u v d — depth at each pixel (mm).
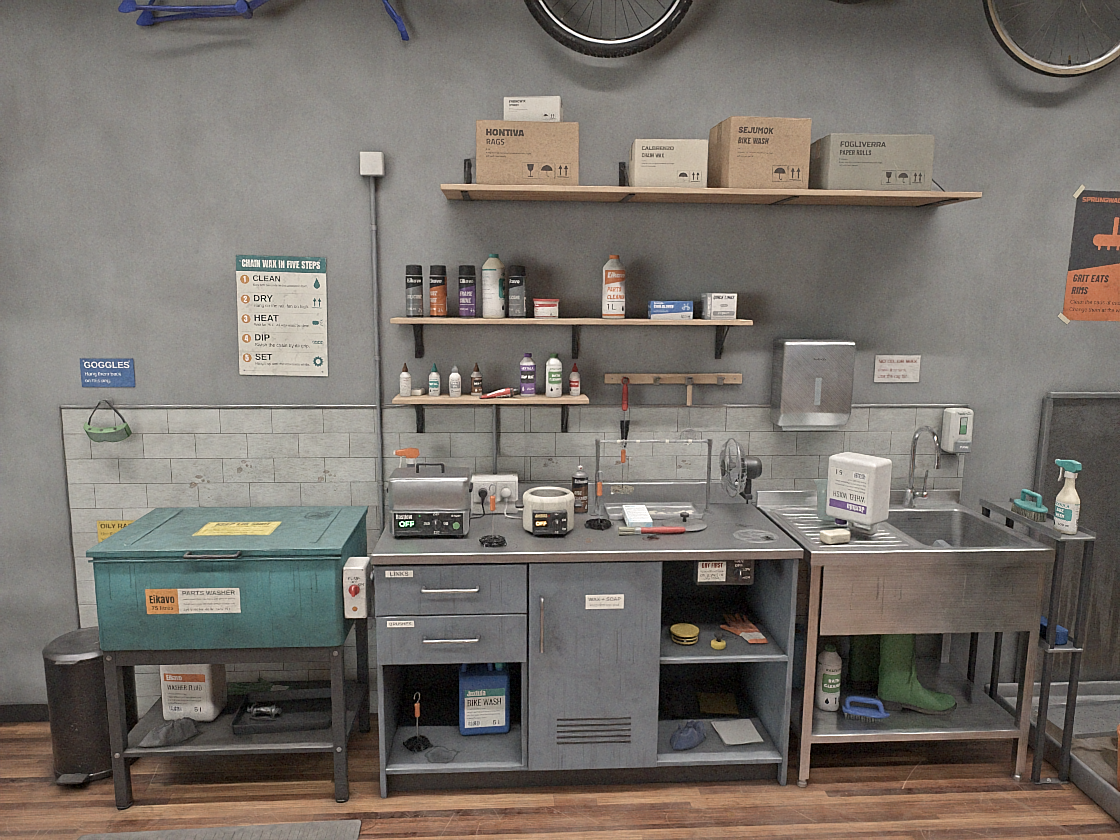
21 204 2991
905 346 3282
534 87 3038
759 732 3049
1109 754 3052
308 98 2995
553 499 2830
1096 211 3243
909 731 2897
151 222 3029
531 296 3158
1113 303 3307
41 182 2983
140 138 2981
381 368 3166
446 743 2959
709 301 3069
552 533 2829
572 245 3138
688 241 3163
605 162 3097
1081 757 3031
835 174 2884
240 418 3159
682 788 2881
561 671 2758
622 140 3088
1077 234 3253
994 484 3398
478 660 2733
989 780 2942
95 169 2988
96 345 3085
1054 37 3128
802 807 2779
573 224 3125
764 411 3284
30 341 3068
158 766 2991
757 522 3049
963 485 3391
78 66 2930
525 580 2699
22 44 2907
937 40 3103
